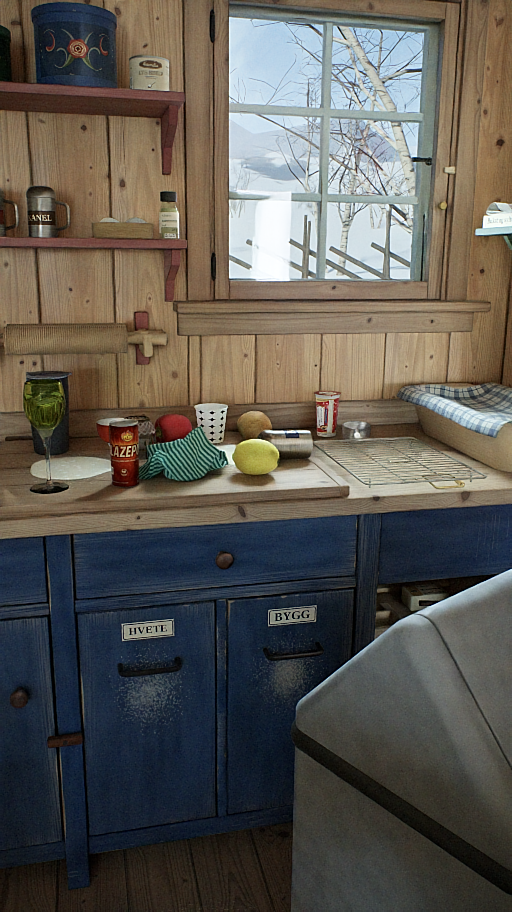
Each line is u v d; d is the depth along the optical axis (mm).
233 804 1595
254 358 1990
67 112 1728
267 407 1998
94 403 1923
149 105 1640
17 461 1594
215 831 1604
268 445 1483
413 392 1928
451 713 848
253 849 1667
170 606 1451
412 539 1536
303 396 2045
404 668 883
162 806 1556
